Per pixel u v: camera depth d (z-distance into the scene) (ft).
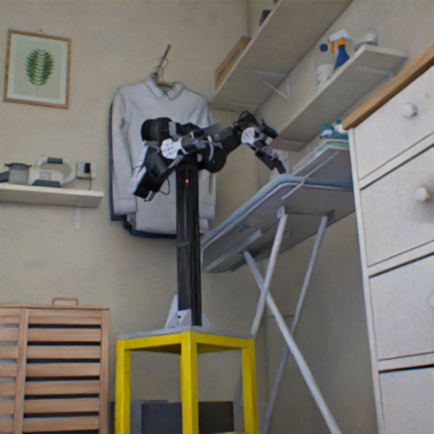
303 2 8.051
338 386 7.797
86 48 10.345
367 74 7.165
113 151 9.347
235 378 9.607
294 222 7.309
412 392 4.159
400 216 4.409
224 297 9.921
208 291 9.859
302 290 7.275
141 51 10.677
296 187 6.110
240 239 7.948
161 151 6.848
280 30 8.628
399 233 4.408
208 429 6.608
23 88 9.760
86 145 9.866
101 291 9.297
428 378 4.017
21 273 8.987
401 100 4.487
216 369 9.547
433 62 4.183
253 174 10.731
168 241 9.872
